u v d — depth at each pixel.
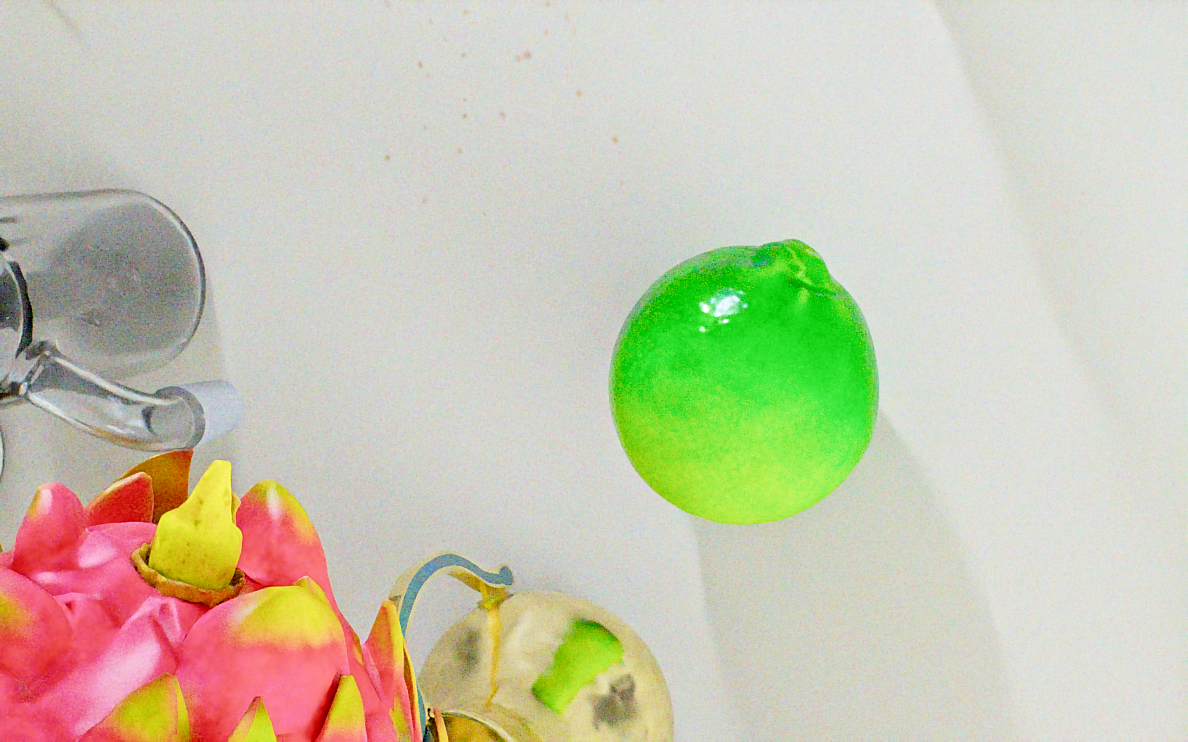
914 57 0.494
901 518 0.505
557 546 0.526
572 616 0.490
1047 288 0.491
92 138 0.546
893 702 0.509
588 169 0.515
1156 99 0.481
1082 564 0.495
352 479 0.538
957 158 0.493
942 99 0.493
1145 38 0.481
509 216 0.521
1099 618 0.496
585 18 0.512
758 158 0.505
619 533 0.522
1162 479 0.489
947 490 0.501
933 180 0.495
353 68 0.527
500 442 0.527
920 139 0.495
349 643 0.282
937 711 0.507
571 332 0.520
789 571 0.512
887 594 0.507
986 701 0.504
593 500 0.523
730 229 0.508
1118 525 0.492
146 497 0.297
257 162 0.536
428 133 0.524
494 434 0.527
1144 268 0.486
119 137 0.544
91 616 0.260
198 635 0.257
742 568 0.515
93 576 0.265
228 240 0.540
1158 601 0.492
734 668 0.518
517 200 0.520
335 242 0.533
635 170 0.512
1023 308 0.493
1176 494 0.489
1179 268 0.484
